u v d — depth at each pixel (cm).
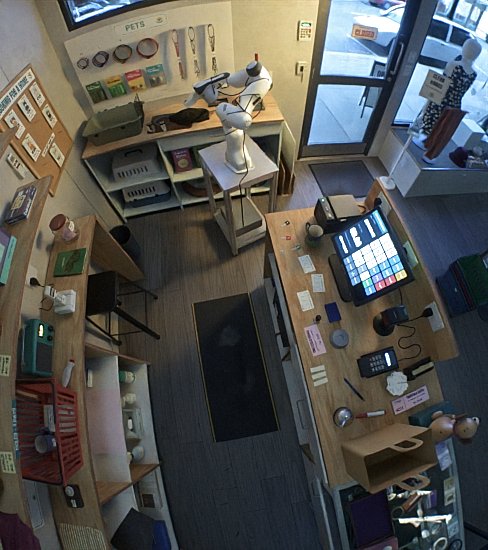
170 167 208.5
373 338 105.1
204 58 158.7
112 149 166.0
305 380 100.1
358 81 197.7
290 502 142.9
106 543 64.3
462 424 64.5
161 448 159.9
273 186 171.1
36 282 107.5
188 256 228.0
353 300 101.8
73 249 126.0
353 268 103.6
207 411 173.0
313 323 108.6
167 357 190.0
